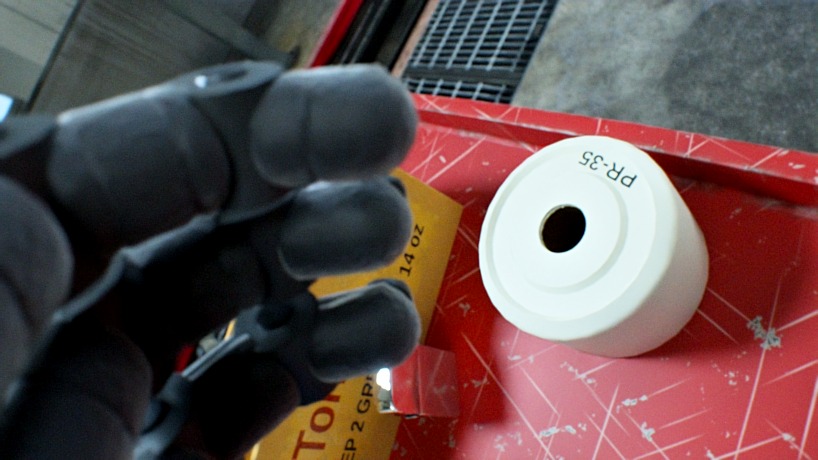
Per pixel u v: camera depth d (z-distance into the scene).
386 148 0.054
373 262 0.069
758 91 0.862
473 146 0.324
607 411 0.202
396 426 0.283
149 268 0.058
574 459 0.204
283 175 0.055
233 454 0.068
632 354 0.197
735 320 0.178
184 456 0.060
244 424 0.068
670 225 0.155
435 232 0.294
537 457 0.217
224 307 0.064
